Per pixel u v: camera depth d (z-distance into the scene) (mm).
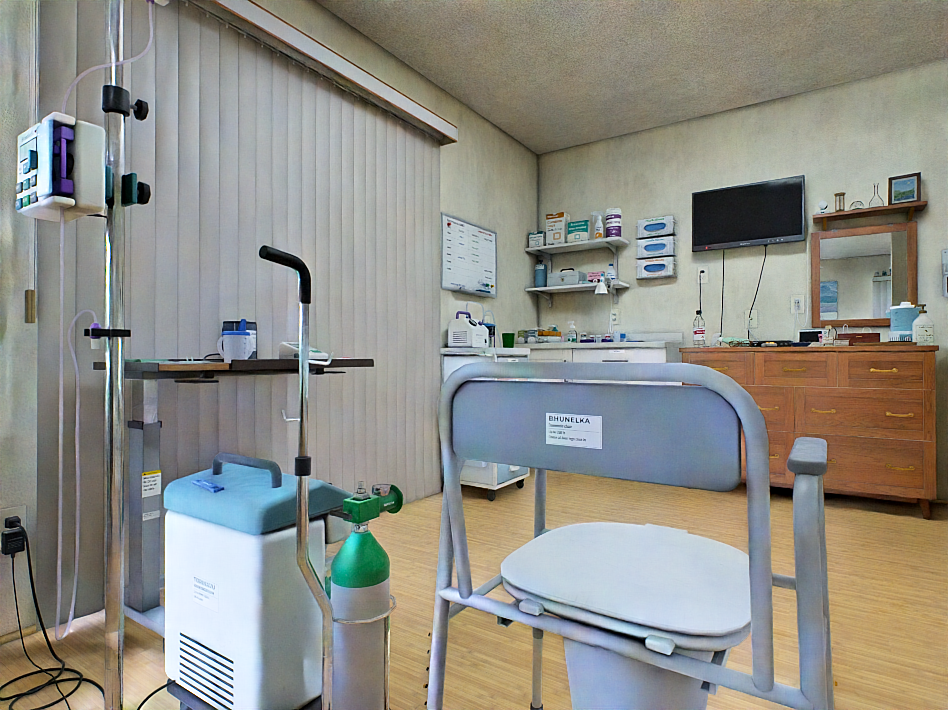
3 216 1515
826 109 3224
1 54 1513
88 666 1391
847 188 3164
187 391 1885
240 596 1032
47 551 1550
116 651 839
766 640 586
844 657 1429
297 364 1739
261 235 2135
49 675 1352
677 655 657
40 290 1544
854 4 2472
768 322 3388
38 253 1542
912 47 2817
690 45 2796
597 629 779
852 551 2204
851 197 3153
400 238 2828
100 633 1557
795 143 3312
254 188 2109
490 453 739
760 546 569
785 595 1799
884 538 2361
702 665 638
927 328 2720
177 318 1865
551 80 3149
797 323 3301
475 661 1412
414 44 2785
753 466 558
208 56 1955
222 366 1528
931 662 1405
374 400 2659
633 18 2572
